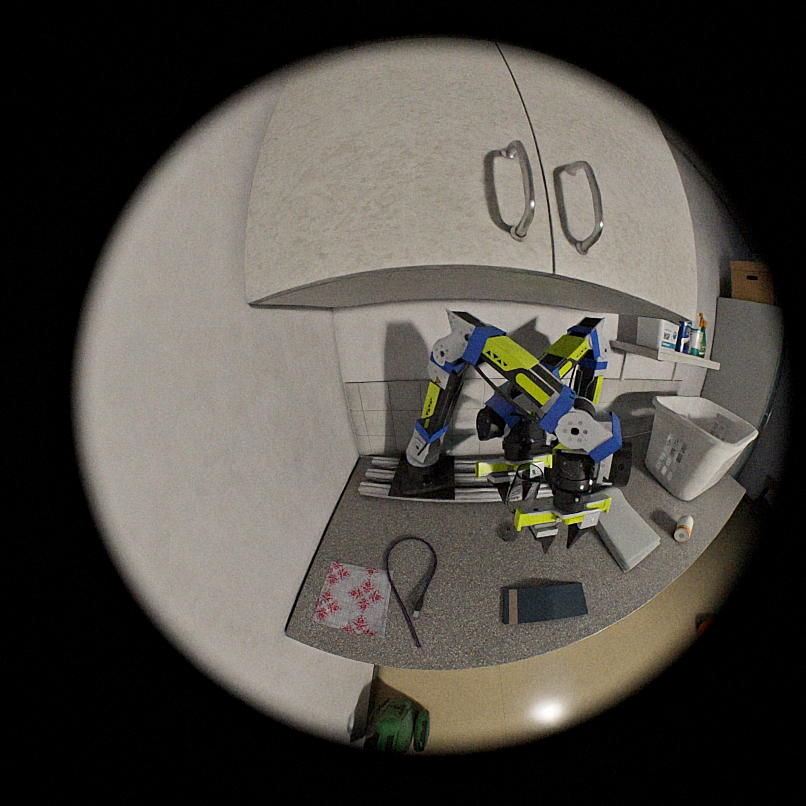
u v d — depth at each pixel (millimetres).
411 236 175
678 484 299
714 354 441
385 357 577
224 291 169
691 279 140
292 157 111
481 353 289
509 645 155
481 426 384
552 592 225
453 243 178
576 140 89
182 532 81
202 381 153
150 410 76
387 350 569
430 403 405
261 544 204
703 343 359
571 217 151
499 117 91
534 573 285
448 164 135
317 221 162
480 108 85
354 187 146
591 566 256
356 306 519
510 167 131
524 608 214
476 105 82
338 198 151
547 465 392
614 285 179
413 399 616
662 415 402
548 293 317
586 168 92
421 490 504
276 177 122
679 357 318
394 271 208
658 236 129
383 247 180
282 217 153
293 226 161
